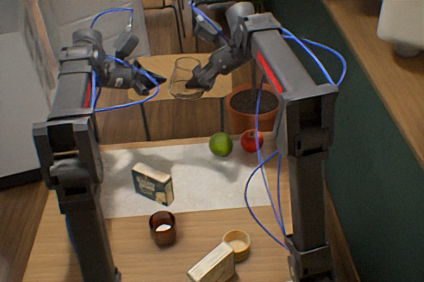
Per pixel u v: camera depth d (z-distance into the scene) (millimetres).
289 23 2678
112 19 2607
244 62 963
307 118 757
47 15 2380
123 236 1101
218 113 2738
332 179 1989
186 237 1087
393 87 1309
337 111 1829
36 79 2000
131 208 1169
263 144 1336
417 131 1151
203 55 1651
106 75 950
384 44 1507
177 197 1189
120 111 2817
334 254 1910
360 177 1609
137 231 1111
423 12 1147
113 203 1187
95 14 2540
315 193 788
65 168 703
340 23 1645
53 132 691
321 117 776
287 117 709
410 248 1236
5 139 2134
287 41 2787
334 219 1964
